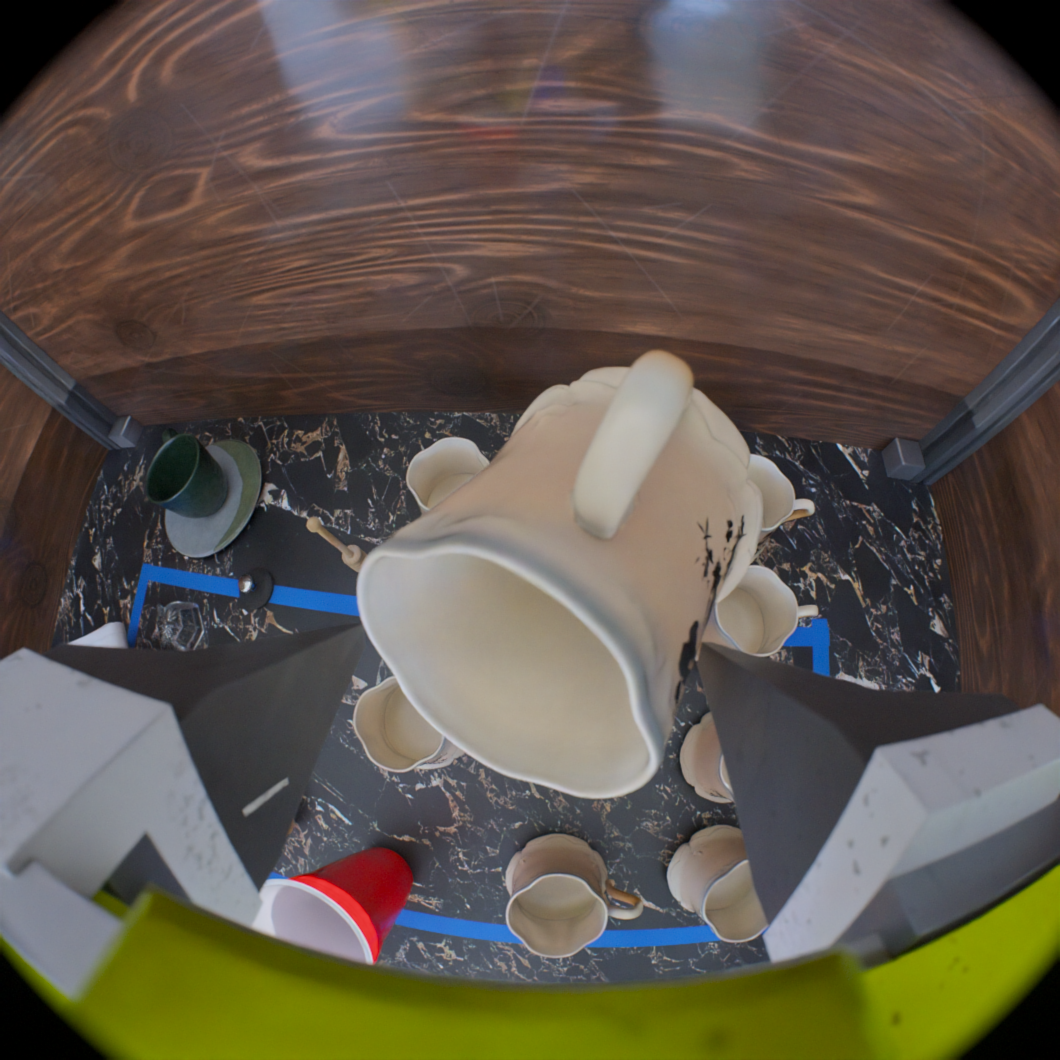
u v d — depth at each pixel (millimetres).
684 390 56
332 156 218
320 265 308
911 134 144
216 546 442
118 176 185
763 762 63
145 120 152
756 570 334
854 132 160
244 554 456
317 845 347
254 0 103
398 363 427
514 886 278
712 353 376
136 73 117
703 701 384
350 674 94
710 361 386
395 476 479
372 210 263
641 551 77
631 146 210
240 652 66
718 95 167
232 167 210
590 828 350
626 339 376
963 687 354
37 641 395
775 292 298
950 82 99
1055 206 124
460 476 450
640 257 292
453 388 463
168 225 243
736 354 372
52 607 429
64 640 424
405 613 108
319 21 127
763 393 415
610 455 55
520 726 114
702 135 194
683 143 202
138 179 195
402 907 284
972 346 279
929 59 94
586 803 358
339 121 194
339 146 211
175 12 90
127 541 472
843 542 429
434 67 166
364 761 377
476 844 348
